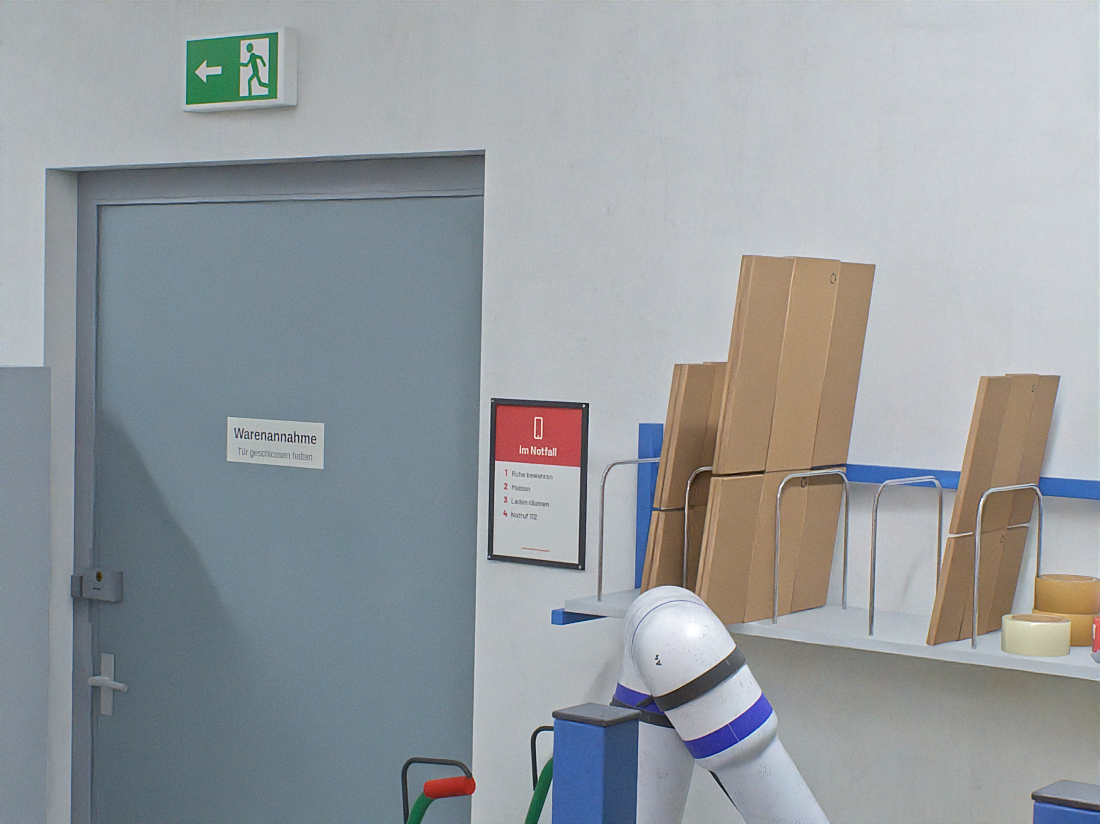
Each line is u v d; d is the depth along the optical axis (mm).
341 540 4351
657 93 3699
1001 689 3321
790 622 3273
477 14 3949
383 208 4252
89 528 4837
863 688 3476
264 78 4244
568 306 3835
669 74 3682
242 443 4526
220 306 4557
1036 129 3257
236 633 4555
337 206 4331
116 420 4781
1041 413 3165
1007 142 3288
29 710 4737
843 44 3464
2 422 4633
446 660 4181
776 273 3131
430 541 4199
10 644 4683
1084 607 3084
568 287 3834
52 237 4778
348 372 4325
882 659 3452
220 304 4557
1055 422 3251
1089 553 3223
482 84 3947
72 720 4895
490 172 3941
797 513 3323
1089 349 3213
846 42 3461
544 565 3876
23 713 4723
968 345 3339
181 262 4630
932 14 3362
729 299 3618
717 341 3635
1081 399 3223
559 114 3835
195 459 4621
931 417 3383
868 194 3443
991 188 3307
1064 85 3226
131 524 4759
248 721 4540
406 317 4221
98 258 4804
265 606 4497
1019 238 3280
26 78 4784
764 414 3180
